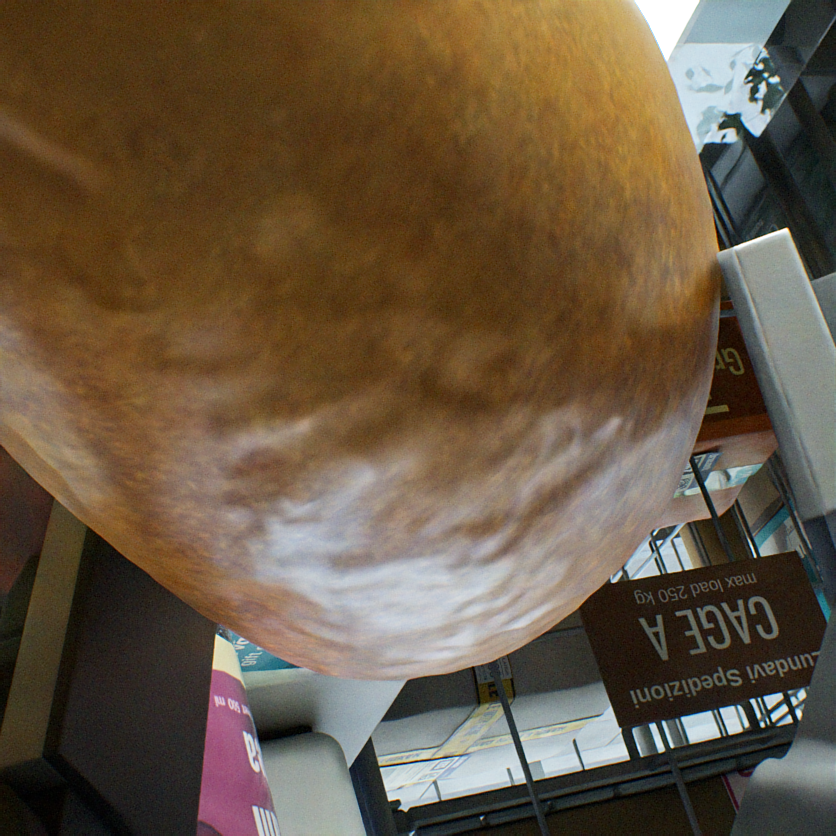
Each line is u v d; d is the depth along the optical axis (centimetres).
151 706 13.5
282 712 56.6
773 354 11.6
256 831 28.0
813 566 152.7
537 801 99.6
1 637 13.9
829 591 10.7
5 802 11.4
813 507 10.3
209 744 28.2
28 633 13.1
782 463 181.6
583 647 148.3
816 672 9.2
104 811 12.3
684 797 102.3
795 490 10.5
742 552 182.2
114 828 12.5
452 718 142.8
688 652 107.4
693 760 111.0
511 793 106.1
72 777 12.0
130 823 12.5
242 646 49.0
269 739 59.2
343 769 57.6
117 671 13.2
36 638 13.0
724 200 151.9
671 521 146.1
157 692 13.7
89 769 12.1
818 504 10.3
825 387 11.1
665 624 108.2
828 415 10.9
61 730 11.9
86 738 12.3
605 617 107.3
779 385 11.3
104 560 13.6
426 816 103.7
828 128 155.9
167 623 14.4
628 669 105.5
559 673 146.1
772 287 12.2
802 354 11.4
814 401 11.0
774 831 7.9
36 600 13.4
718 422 132.1
